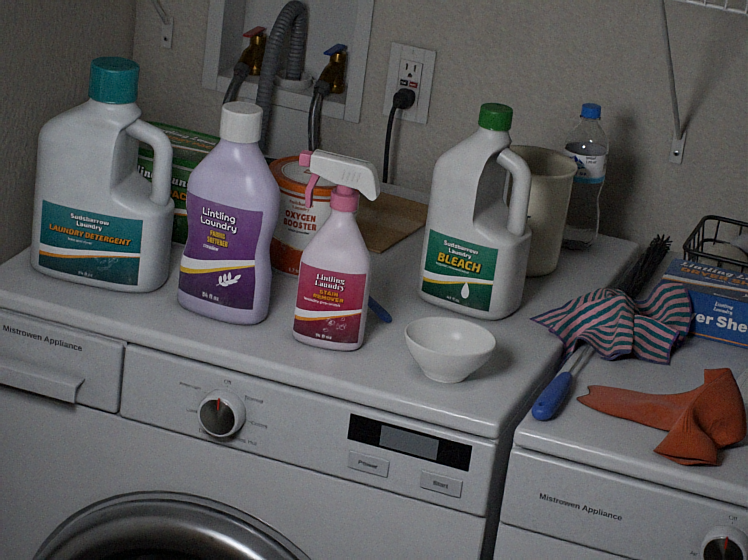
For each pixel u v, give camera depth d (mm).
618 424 2522
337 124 3312
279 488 2616
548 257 2907
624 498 2459
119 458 2681
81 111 2647
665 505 2445
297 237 2786
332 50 3293
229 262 2623
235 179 2588
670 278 2800
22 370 2654
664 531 2456
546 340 2723
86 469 2703
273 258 2818
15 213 3137
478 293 2742
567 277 2928
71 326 2644
